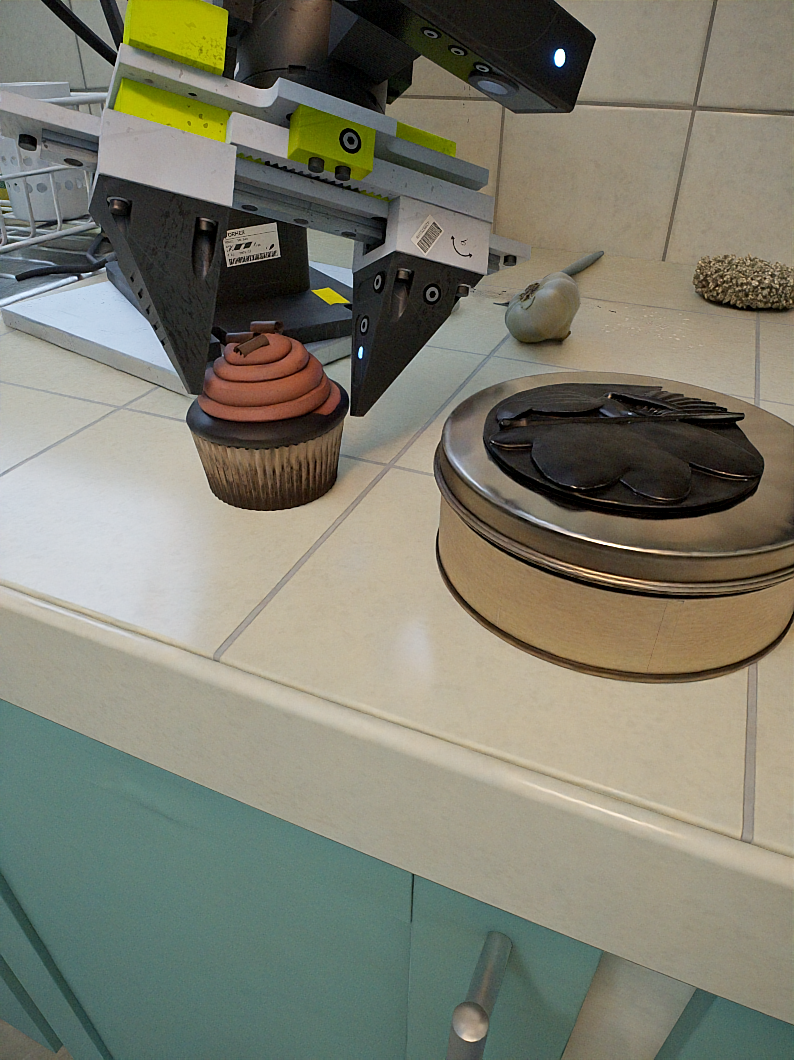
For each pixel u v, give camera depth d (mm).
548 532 188
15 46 772
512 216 661
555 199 638
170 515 276
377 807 206
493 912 249
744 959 176
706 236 605
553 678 206
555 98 240
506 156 636
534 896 198
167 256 235
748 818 168
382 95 256
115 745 254
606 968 272
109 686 233
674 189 597
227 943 394
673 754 184
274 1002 416
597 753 184
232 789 236
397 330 281
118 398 368
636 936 189
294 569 248
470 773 181
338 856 272
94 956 525
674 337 456
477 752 184
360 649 216
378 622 226
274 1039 455
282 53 236
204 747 228
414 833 205
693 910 174
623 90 574
